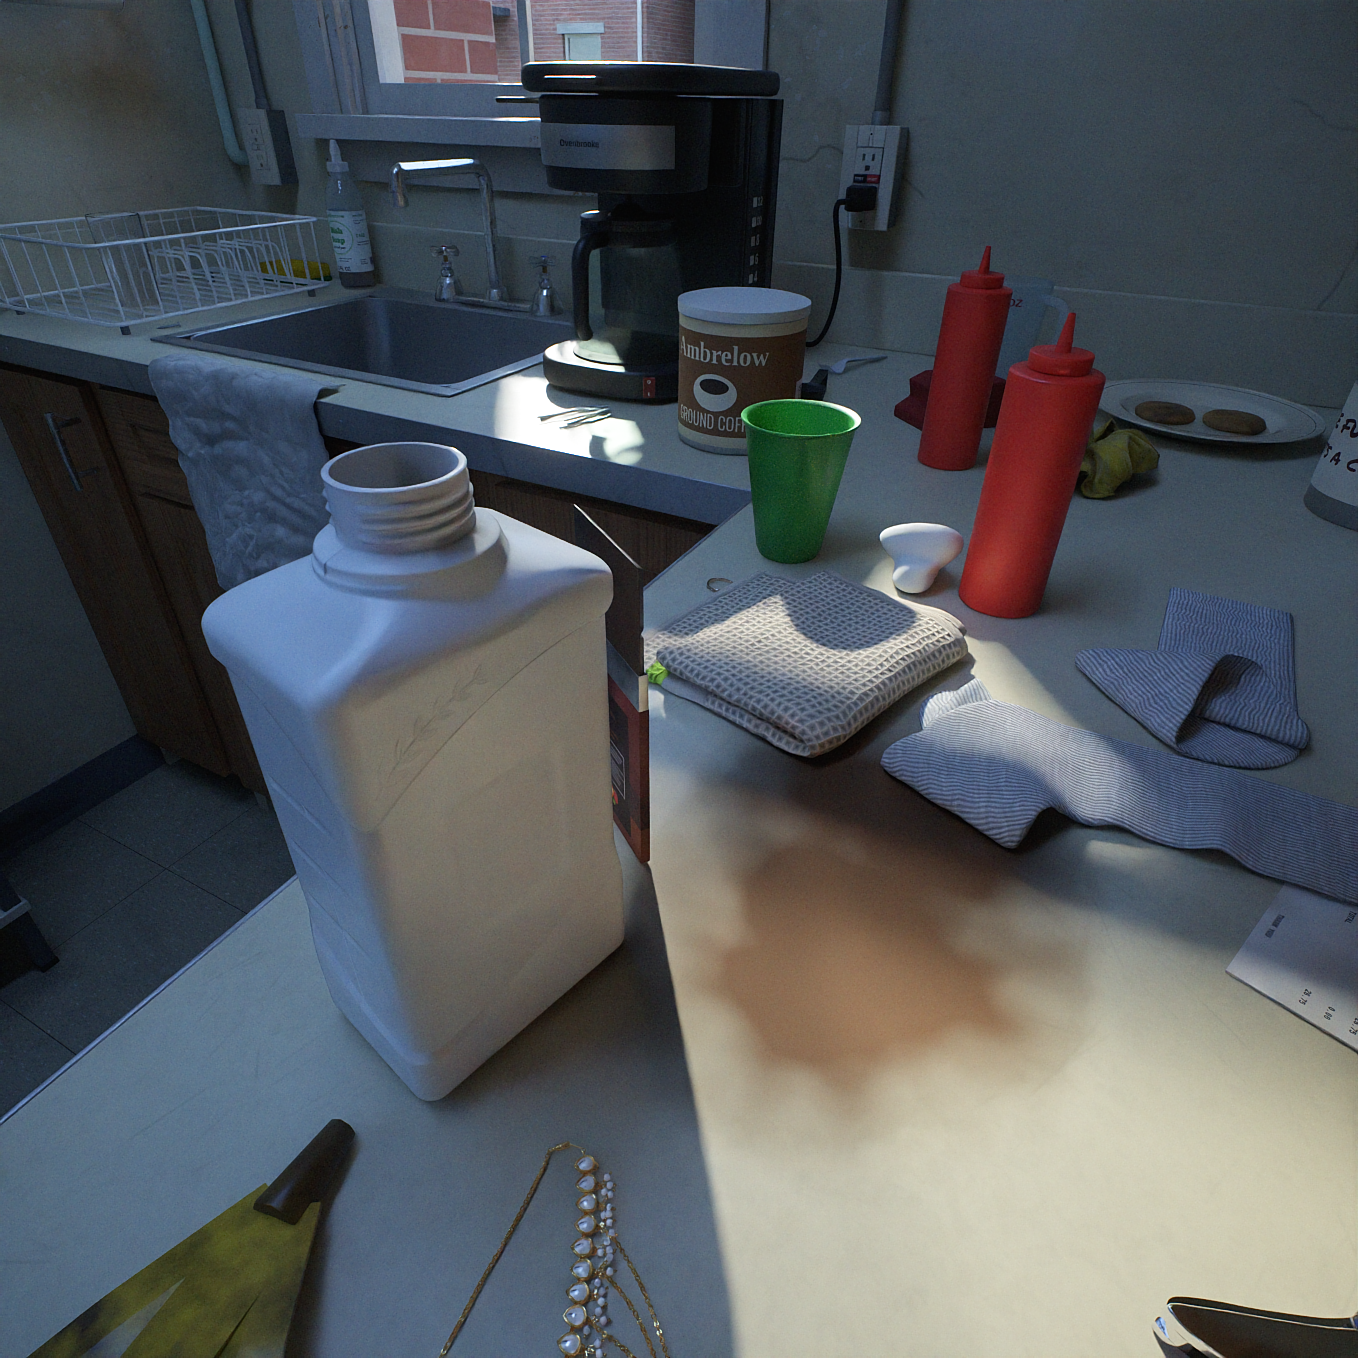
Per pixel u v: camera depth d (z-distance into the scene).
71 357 1.153
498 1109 0.292
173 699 1.583
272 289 1.516
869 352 1.194
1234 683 0.495
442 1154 0.280
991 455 0.542
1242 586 0.622
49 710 1.587
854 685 0.468
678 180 0.870
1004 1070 0.307
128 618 1.500
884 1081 0.303
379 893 0.234
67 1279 0.249
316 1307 0.244
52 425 1.223
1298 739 0.455
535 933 0.296
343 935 0.270
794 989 0.334
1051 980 0.339
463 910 0.262
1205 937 0.358
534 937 0.297
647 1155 0.280
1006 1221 0.265
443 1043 0.280
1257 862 0.388
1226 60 0.912
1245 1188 0.275
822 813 0.417
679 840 0.400
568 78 0.802
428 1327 0.240
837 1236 0.261
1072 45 0.965
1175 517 0.726
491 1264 0.254
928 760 0.426
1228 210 0.972
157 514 1.285
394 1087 0.298
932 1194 0.272
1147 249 1.025
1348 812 0.417
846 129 1.073
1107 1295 0.249
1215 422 0.907
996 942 0.354
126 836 1.649
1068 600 0.601
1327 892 0.374
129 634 1.529
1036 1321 0.244
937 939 0.355
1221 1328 0.230
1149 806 0.418
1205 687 0.490
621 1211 0.266
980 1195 0.272
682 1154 0.281
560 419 0.924
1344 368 0.976
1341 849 0.396
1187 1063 0.310
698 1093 0.298
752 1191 0.272
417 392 1.001
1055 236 1.062
